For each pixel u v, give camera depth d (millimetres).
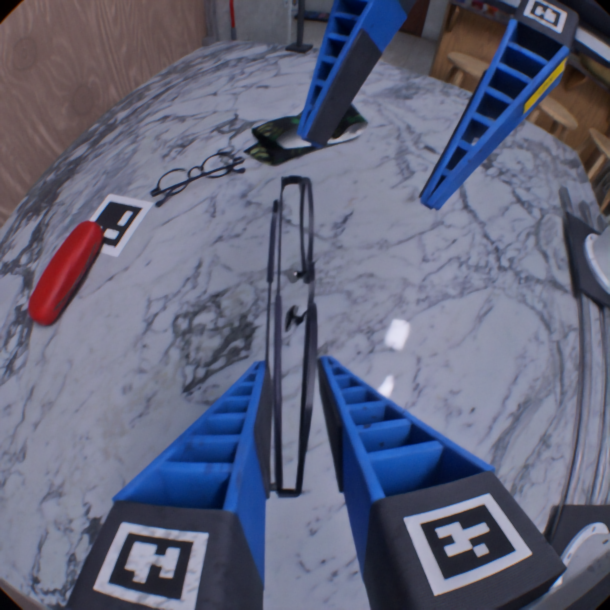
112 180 440
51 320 312
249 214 413
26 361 303
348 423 60
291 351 337
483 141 70
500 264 404
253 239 395
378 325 354
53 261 325
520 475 280
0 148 318
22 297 341
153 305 350
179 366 322
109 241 386
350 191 440
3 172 352
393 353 341
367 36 81
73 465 259
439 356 342
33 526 209
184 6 543
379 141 501
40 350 312
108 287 357
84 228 348
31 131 375
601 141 886
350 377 86
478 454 294
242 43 721
